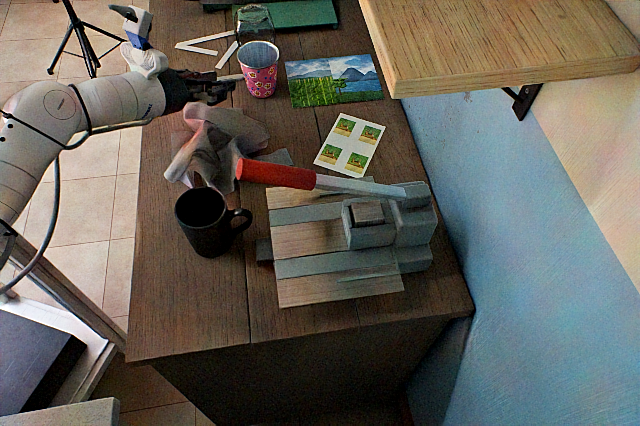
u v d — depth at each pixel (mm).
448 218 800
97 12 2395
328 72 1025
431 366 1005
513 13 385
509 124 568
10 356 1195
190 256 770
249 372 876
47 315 1359
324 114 957
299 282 693
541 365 567
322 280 695
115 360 1438
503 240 617
